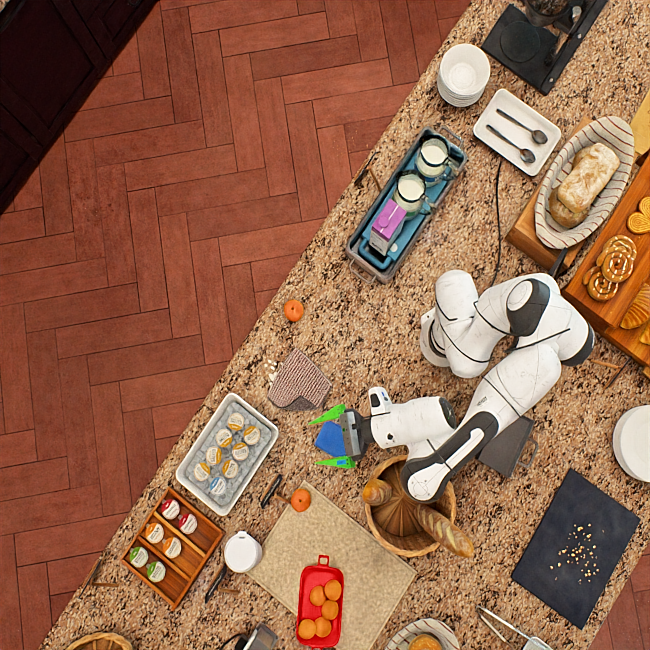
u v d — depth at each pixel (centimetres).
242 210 324.7
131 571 214.9
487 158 231.4
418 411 165.8
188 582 208.6
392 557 214.6
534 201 216.0
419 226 227.4
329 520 216.1
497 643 211.5
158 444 310.9
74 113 331.4
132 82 333.3
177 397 313.6
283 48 335.0
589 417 220.1
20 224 324.5
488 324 176.5
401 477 163.6
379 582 213.6
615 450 216.3
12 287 320.6
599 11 235.6
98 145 329.3
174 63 334.4
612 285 202.6
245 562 198.9
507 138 231.4
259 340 224.0
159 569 211.7
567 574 213.0
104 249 322.7
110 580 214.6
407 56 334.1
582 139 211.9
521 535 215.5
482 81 222.9
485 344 181.4
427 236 228.1
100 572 214.9
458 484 217.7
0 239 323.6
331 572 212.6
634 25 237.2
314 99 331.6
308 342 223.8
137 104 331.8
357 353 223.2
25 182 327.1
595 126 210.7
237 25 336.7
